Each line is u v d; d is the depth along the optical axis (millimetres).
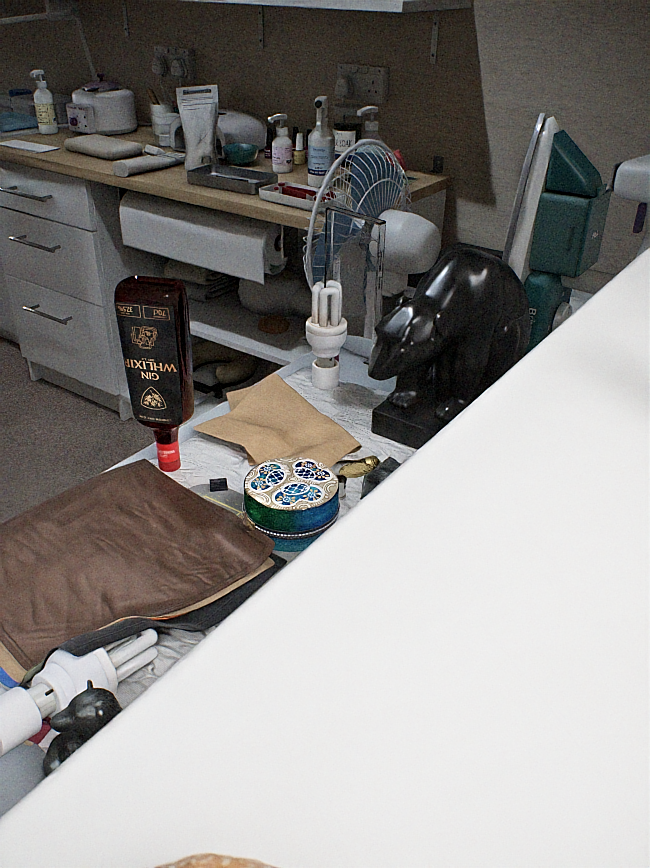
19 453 2324
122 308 612
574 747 184
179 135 2235
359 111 1707
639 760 181
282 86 2246
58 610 546
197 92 1977
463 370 723
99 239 2183
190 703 193
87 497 659
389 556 242
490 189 2013
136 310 610
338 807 170
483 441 301
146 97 2570
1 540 610
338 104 2066
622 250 1884
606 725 189
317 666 204
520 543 248
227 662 205
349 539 249
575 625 218
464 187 2052
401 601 225
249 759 180
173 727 187
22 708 428
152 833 164
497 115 1921
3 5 2739
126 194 2059
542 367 357
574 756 182
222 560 590
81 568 583
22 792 432
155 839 163
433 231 1305
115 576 574
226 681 199
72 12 2404
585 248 803
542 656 208
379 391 839
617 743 185
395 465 672
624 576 236
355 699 195
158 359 630
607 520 259
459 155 2023
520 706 194
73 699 410
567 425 313
